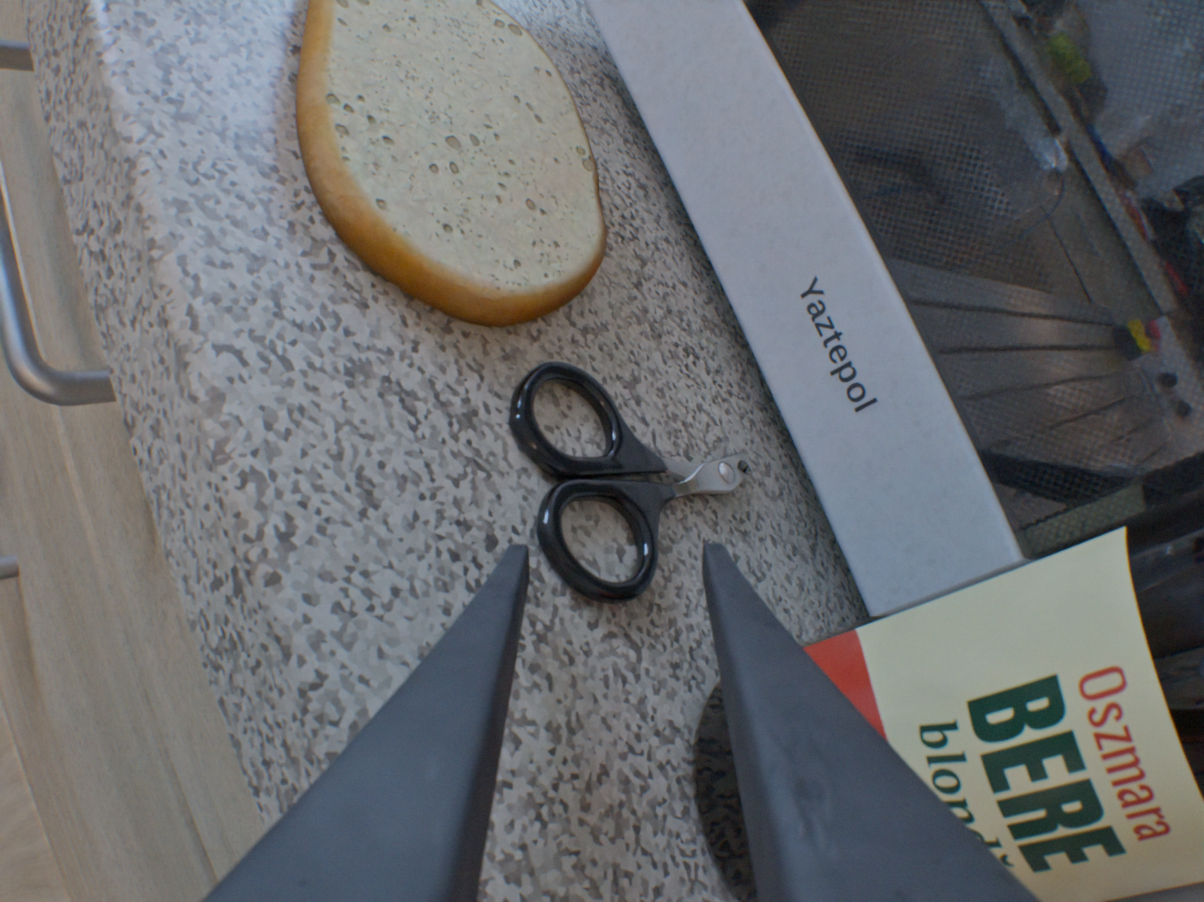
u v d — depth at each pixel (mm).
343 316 184
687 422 256
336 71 196
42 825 414
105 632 305
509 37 250
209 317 161
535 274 214
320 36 198
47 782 388
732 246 267
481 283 201
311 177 189
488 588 157
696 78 268
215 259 167
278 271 176
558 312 235
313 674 148
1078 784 138
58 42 181
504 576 161
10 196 318
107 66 167
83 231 179
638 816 183
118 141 165
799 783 104
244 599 154
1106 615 141
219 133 179
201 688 261
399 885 89
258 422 159
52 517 325
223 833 269
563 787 173
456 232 202
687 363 269
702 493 246
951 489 234
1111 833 136
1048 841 143
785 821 98
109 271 173
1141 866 137
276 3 208
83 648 323
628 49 283
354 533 164
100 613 306
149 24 177
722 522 247
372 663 156
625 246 272
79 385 242
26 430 332
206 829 277
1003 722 147
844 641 187
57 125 184
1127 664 134
